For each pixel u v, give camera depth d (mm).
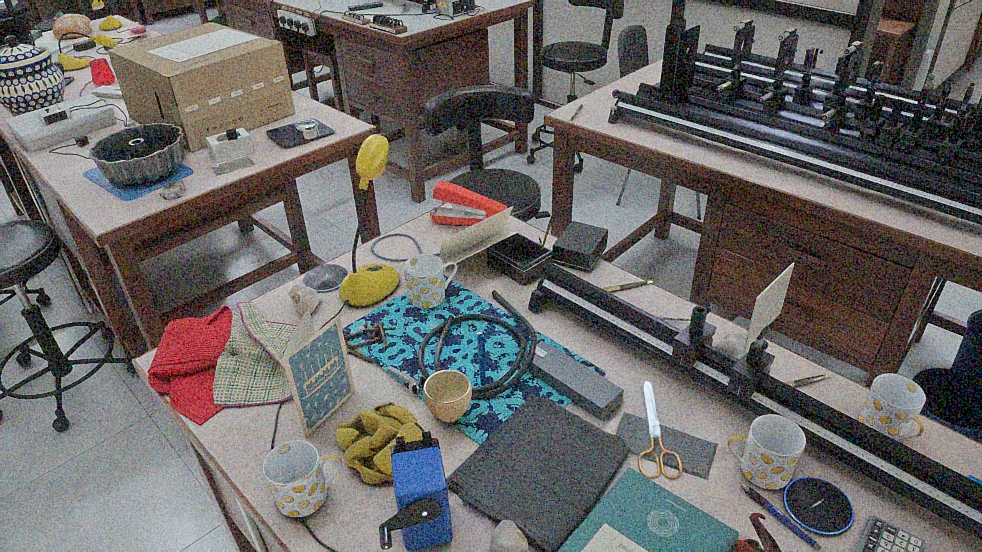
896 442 958
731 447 1006
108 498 2052
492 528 967
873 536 918
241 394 1188
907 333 1714
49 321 2789
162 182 1886
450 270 1499
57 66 2391
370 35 3137
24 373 2526
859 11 2920
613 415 1138
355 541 954
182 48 2130
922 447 1057
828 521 948
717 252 2018
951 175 1658
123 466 2155
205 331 1300
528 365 1194
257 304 1415
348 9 3406
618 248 2870
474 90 2425
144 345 2649
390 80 3225
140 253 2385
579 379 1166
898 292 1685
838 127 1938
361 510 997
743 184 1825
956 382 2032
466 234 1464
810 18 3088
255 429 1131
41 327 2302
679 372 1218
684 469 1039
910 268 1640
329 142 2078
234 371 1214
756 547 877
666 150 1970
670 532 939
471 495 995
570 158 2286
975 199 1540
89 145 2128
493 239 1536
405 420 1111
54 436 2263
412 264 1397
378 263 1529
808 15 3089
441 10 3262
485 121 4090
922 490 928
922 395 1043
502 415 1141
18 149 2129
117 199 1818
